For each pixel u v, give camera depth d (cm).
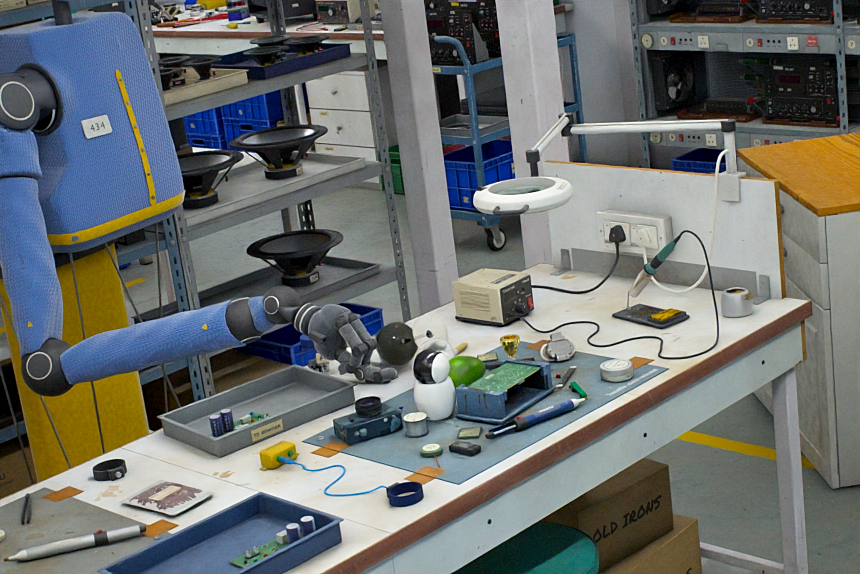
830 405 430.8
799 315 340.9
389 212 516.5
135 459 304.2
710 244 349.3
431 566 269.0
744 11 702.8
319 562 253.5
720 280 356.3
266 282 526.3
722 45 685.9
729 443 475.8
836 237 418.0
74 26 353.2
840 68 651.0
